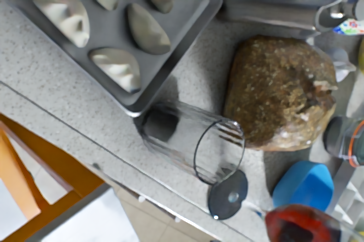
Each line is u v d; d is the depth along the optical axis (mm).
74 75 415
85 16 383
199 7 479
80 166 508
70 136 428
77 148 436
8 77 378
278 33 572
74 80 416
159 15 452
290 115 499
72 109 422
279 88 490
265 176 628
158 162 502
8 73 377
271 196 649
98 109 439
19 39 375
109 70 412
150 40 426
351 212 788
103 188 458
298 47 511
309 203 684
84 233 448
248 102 501
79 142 435
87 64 417
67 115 420
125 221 477
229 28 518
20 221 971
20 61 381
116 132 459
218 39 512
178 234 1742
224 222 599
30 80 390
